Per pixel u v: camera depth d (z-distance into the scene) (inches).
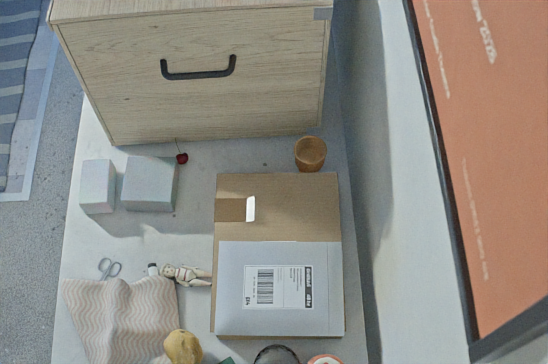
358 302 40.34
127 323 38.47
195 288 40.86
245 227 40.36
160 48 35.90
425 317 25.91
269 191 41.66
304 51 37.15
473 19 16.77
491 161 16.06
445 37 19.71
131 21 33.46
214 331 36.81
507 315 15.10
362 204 43.99
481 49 16.31
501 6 14.56
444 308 22.82
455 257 18.83
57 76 86.45
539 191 13.01
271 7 33.40
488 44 15.73
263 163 45.61
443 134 20.66
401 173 30.05
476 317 17.60
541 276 12.99
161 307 39.33
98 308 39.74
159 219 43.38
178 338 36.75
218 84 39.76
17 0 94.36
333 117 47.61
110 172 43.40
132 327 38.36
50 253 72.84
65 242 42.49
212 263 41.75
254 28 34.86
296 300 37.18
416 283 27.52
